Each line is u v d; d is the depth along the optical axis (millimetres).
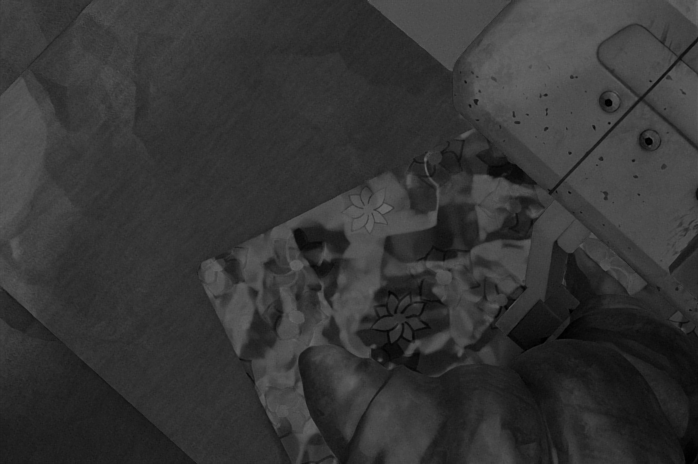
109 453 582
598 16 422
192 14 608
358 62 606
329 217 595
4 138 600
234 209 596
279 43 607
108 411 585
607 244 441
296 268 592
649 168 428
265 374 585
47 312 589
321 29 608
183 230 595
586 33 425
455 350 587
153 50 606
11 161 598
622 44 425
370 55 607
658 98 425
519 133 440
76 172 598
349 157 600
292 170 599
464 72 443
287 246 593
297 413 583
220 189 598
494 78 439
